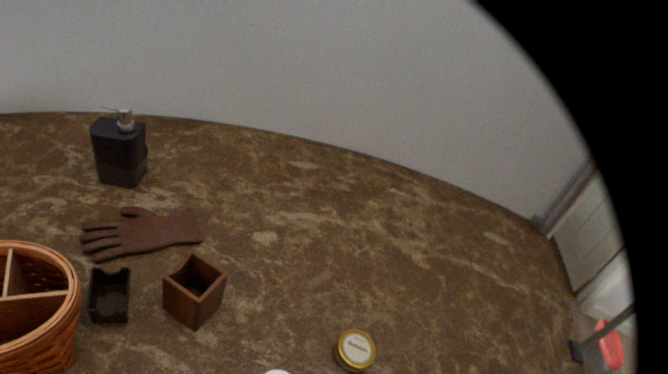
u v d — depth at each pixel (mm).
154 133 973
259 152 946
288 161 935
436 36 564
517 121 652
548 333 753
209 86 892
